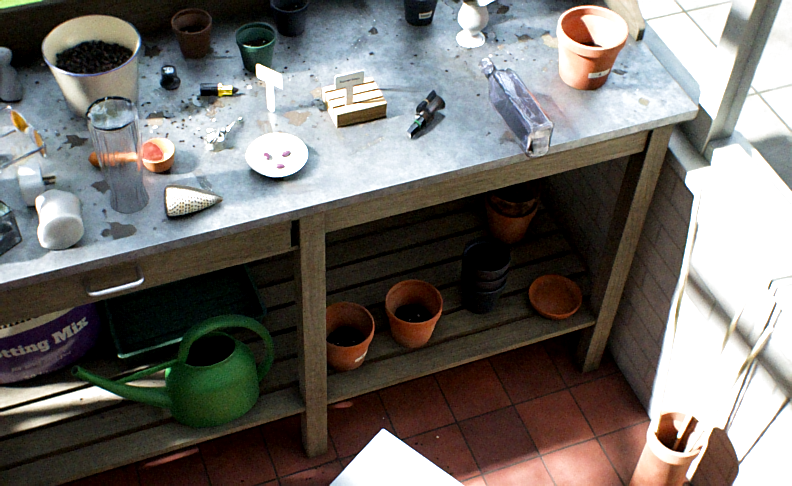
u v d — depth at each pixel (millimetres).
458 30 2251
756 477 2320
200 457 2609
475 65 2180
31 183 1856
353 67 2164
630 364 2748
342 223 2049
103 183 1937
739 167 2173
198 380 2300
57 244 1823
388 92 2119
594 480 2602
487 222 2836
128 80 2001
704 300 2339
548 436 2677
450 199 2112
